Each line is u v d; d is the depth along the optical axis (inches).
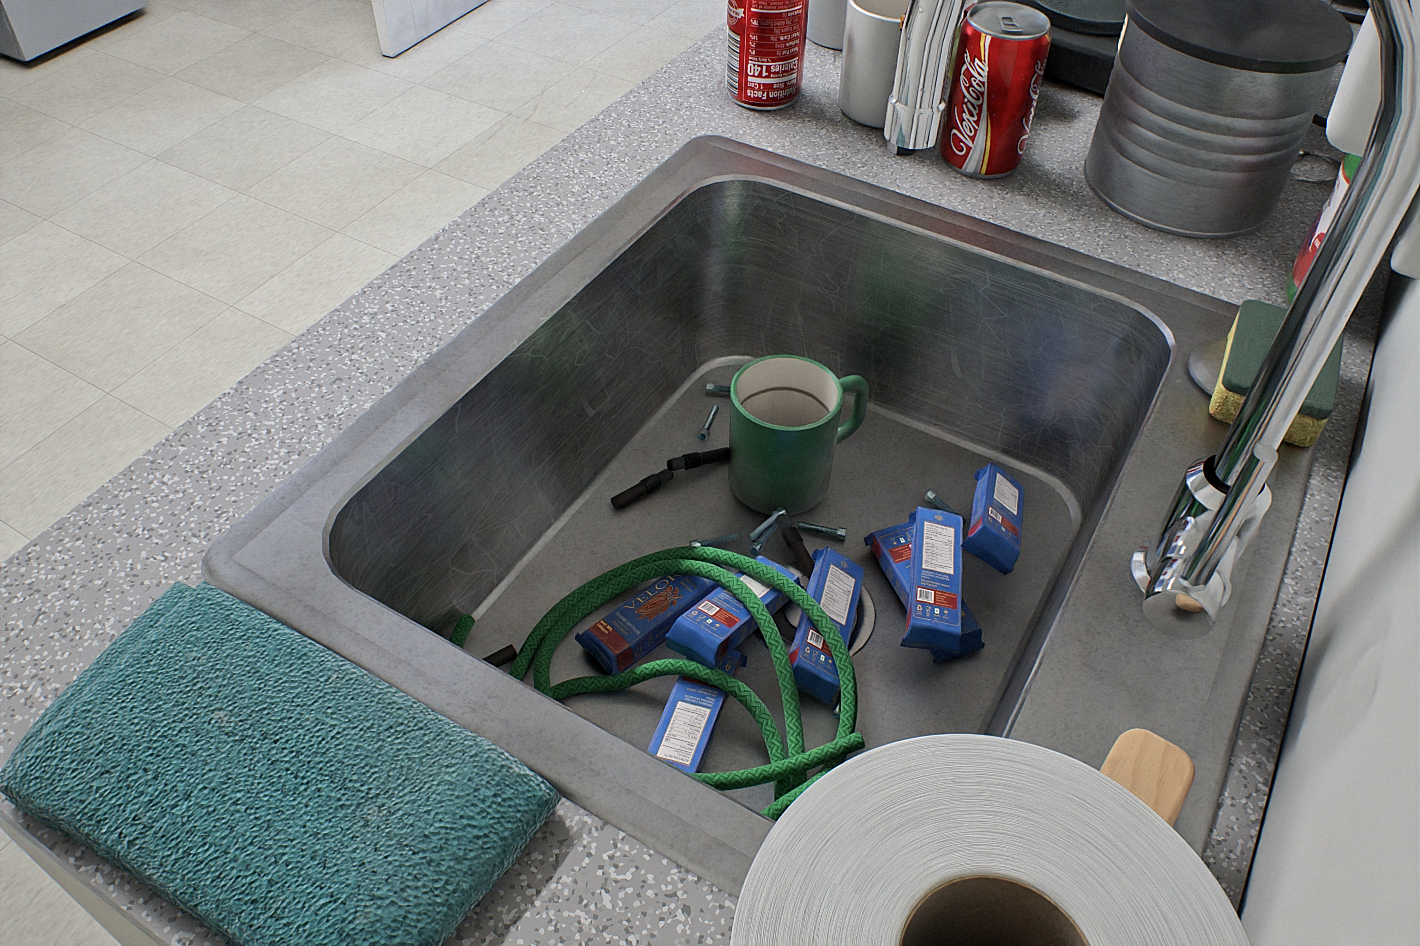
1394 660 15.86
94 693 19.40
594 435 32.76
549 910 17.89
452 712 20.24
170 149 101.81
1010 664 29.35
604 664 28.38
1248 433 19.26
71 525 23.32
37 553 22.76
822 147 34.78
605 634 28.69
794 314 35.75
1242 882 18.39
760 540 31.83
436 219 94.28
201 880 17.33
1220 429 26.05
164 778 18.41
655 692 28.55
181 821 17.86
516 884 18.17
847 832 9.45
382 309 28.65
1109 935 8.83
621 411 33.73
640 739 27.59
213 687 19.65
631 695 28.47
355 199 96.25
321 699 19.50
